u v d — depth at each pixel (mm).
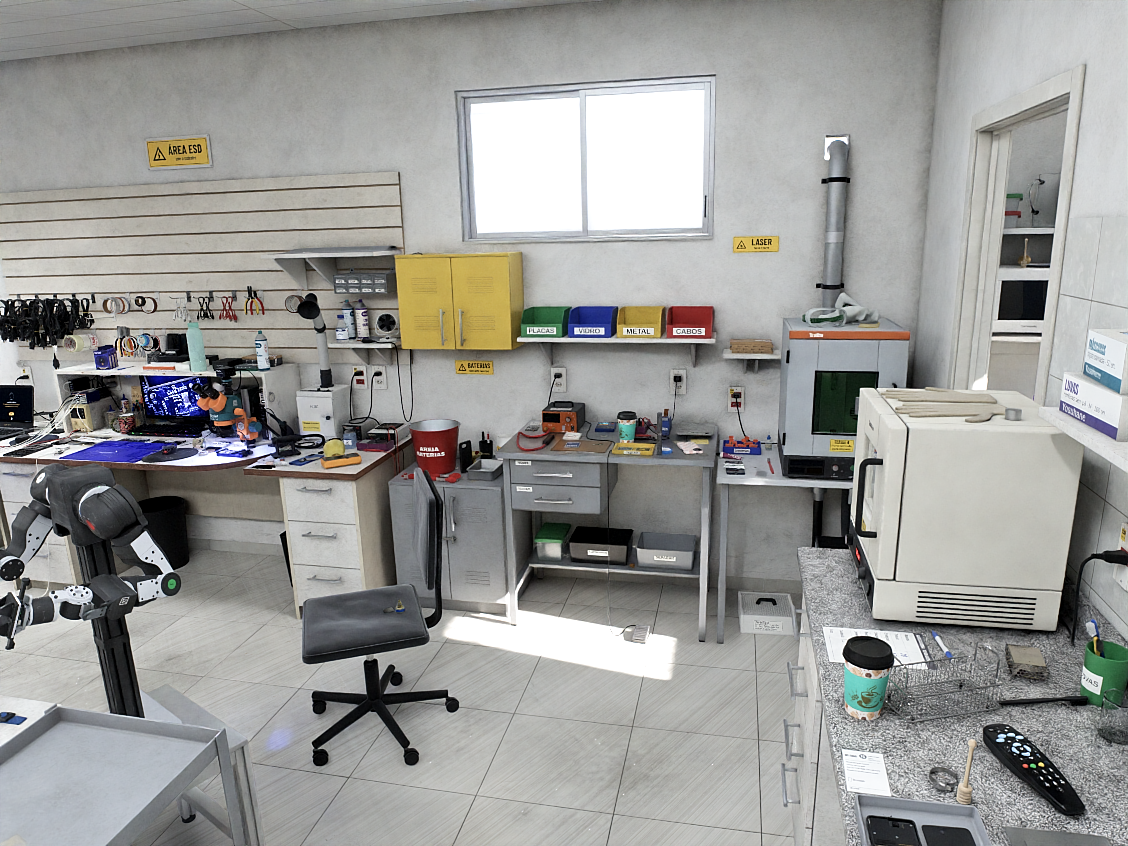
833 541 3390
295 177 3808
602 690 3054
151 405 4171
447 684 3118
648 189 3537
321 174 3795
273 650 3400
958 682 1490
